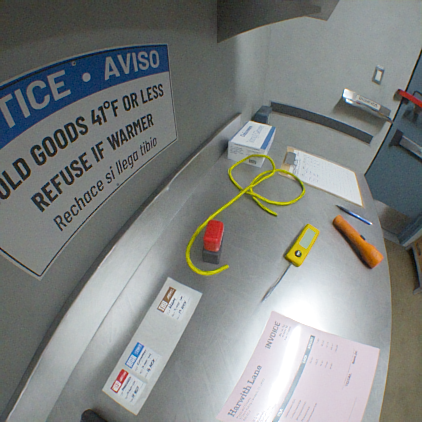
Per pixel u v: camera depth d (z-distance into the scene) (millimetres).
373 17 322
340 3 360
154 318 272
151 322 267
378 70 542
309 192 481
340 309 266
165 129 301
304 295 294
